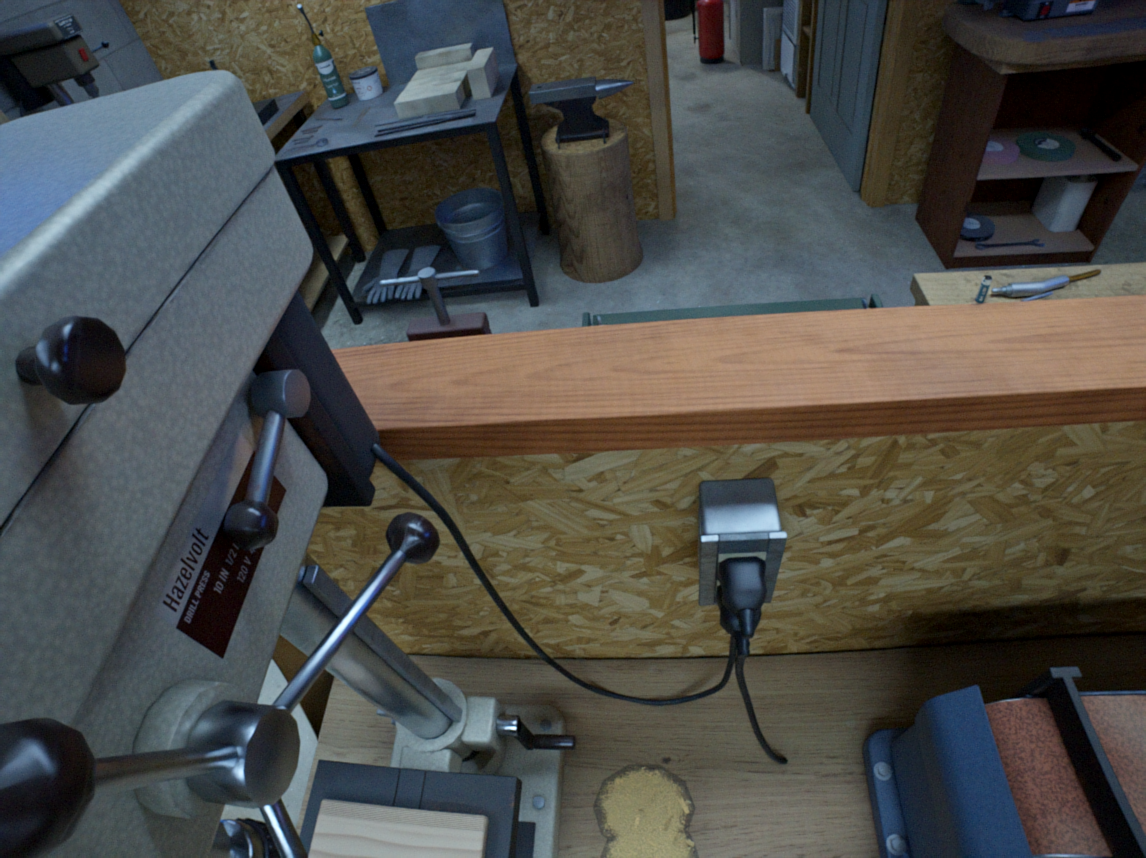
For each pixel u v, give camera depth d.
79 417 0.154
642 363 0.438
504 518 0.519
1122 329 0.385
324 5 2.181
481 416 0.429
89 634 0.150
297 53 2.325
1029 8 1.667
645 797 0.632
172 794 0.181
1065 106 2.108
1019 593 0.582
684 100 3.749
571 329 0.475
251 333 0.231
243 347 0.226
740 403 0.400
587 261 2.523
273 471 0.255
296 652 0.753
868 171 2.599
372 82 2.295
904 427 0.398
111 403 0.164
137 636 0.192
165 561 0.209
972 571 0.549
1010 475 0.433
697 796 0.625
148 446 0.177
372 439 0.387
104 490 0.159
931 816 0.478
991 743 0.396
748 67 4.013
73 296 0.150
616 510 0.498
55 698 0.139
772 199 2.818
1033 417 0.381
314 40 2.148
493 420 0.425
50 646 0.139
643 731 0.682
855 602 0.607
